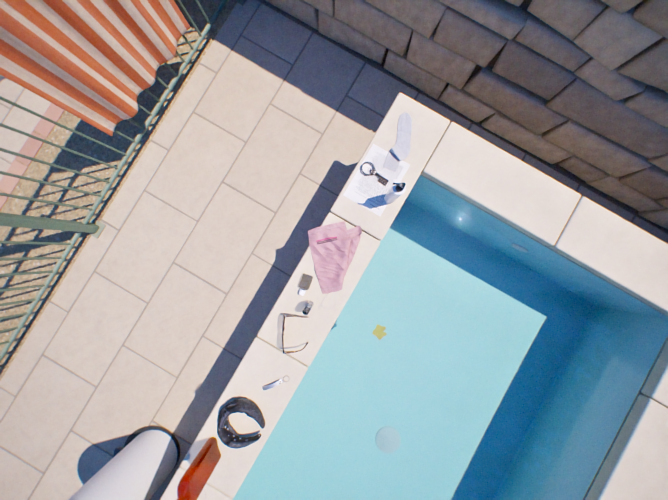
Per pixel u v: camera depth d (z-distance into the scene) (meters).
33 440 1.367
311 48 1.464
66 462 1.364
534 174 0.911
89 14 0.915
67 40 0.912
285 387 0.877
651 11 0.713
